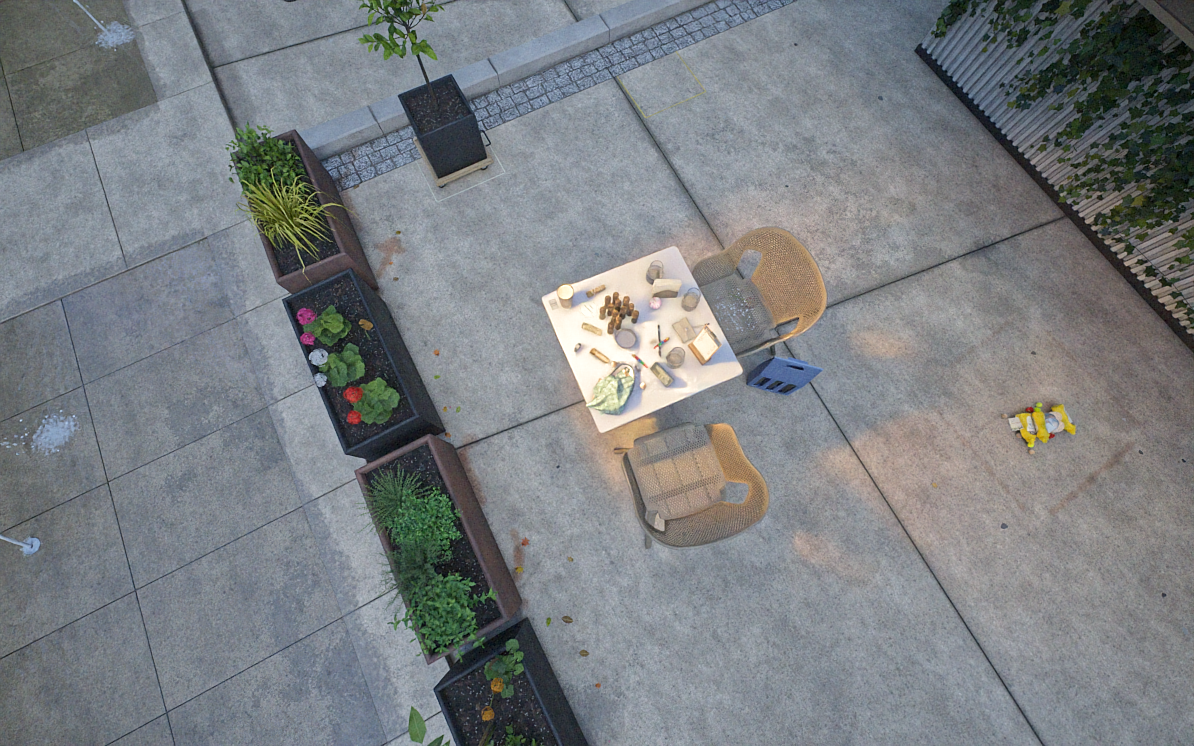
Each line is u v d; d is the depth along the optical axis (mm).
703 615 2570
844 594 2602
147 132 3320
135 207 3155
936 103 3522
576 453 2803
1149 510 2733
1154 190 2760
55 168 3235
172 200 3171
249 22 3698
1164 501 2747
